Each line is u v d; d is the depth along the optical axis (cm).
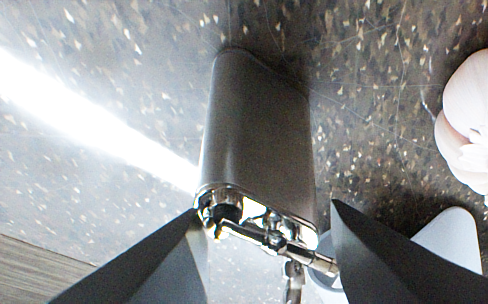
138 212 16.3
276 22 11.2
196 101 12.8
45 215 15.7
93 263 18.4
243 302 23.1
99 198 15.4
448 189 17.8
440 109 14.4
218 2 10.6
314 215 10.3
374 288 6.9
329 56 12.2
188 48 11.5
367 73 12.9
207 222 9.0
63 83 11.8
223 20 11.0
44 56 11.1
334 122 14.2
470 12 11.8
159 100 12.6
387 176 16.7
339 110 13.8
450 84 12.3
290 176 10.3
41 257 144.6
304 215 10.0
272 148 10.3
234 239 18.5
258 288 22.1
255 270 20.7
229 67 11.0
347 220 7.9
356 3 11.2
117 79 11.9
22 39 10.7
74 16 10.4
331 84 13.0
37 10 10.2
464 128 12.2
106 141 13.5
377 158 15.8
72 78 11.7
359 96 13.5
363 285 7.5
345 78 12.9
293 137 11.3
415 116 14.5
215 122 9.7
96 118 12.8
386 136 15.0
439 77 13.3
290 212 9.6
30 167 13.9
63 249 17.4
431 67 13.0
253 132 10.0
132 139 13.6
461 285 5.6
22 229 16.1
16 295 160.4
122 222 16.6
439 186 17.6
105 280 5.6
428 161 16.3
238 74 10.9
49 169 14.1
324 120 14.1
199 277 8.0
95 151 13.7
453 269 6.0
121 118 12.9
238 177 8.8
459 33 12.2
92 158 13.9
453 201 18.6
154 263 6.1
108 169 14.4
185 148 14.2
